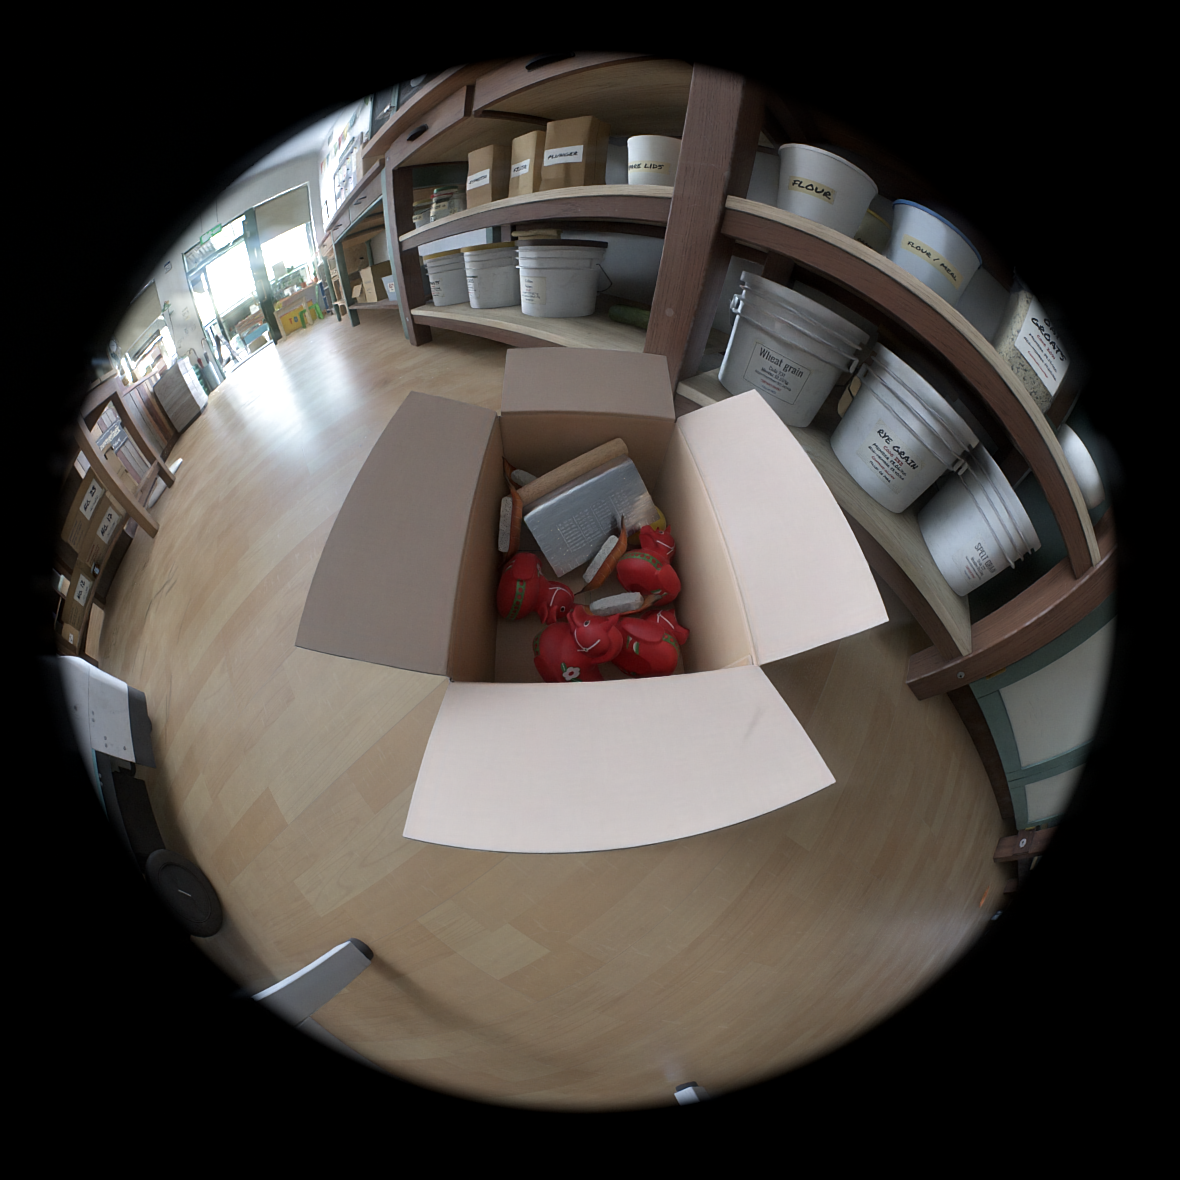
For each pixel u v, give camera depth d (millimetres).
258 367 1213
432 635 188
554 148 136
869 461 288
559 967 155
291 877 141
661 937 182
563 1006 112
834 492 316
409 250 474
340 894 157
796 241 128
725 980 125
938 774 242
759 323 270
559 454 390
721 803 109
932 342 97
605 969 155
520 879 220
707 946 168
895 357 174
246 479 472
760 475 252
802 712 324
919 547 284
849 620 169
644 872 231
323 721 273
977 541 186
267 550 378
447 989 106
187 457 597
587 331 477
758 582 223
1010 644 127
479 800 111
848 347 225
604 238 575
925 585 255
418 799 105
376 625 171
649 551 326
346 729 275
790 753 128
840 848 220
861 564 175
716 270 231
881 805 242
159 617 247
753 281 228
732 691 176
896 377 187
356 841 208
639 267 614
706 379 403
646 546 350
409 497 221
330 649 149
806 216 97
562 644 285
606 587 390
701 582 304
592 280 464
